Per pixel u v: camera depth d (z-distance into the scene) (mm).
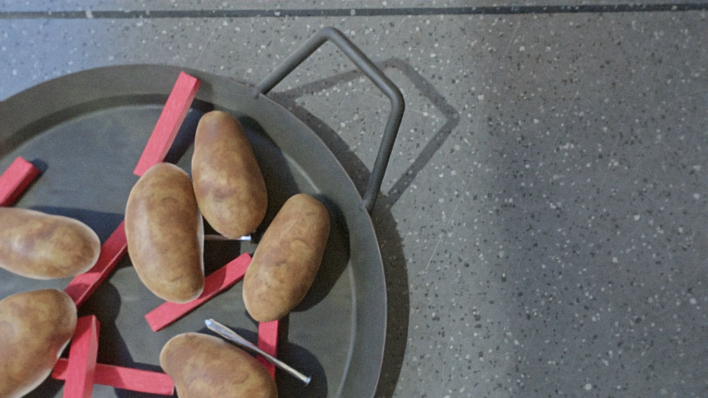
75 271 423
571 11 541
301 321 462
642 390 457
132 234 418
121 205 482
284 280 410
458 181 495
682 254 483
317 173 482
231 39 523
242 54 520
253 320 462
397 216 487
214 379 397
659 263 481
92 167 490
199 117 502
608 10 542
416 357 459
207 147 442
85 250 419
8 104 472
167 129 471
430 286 473
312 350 457
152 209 417
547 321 468
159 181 426
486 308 470
